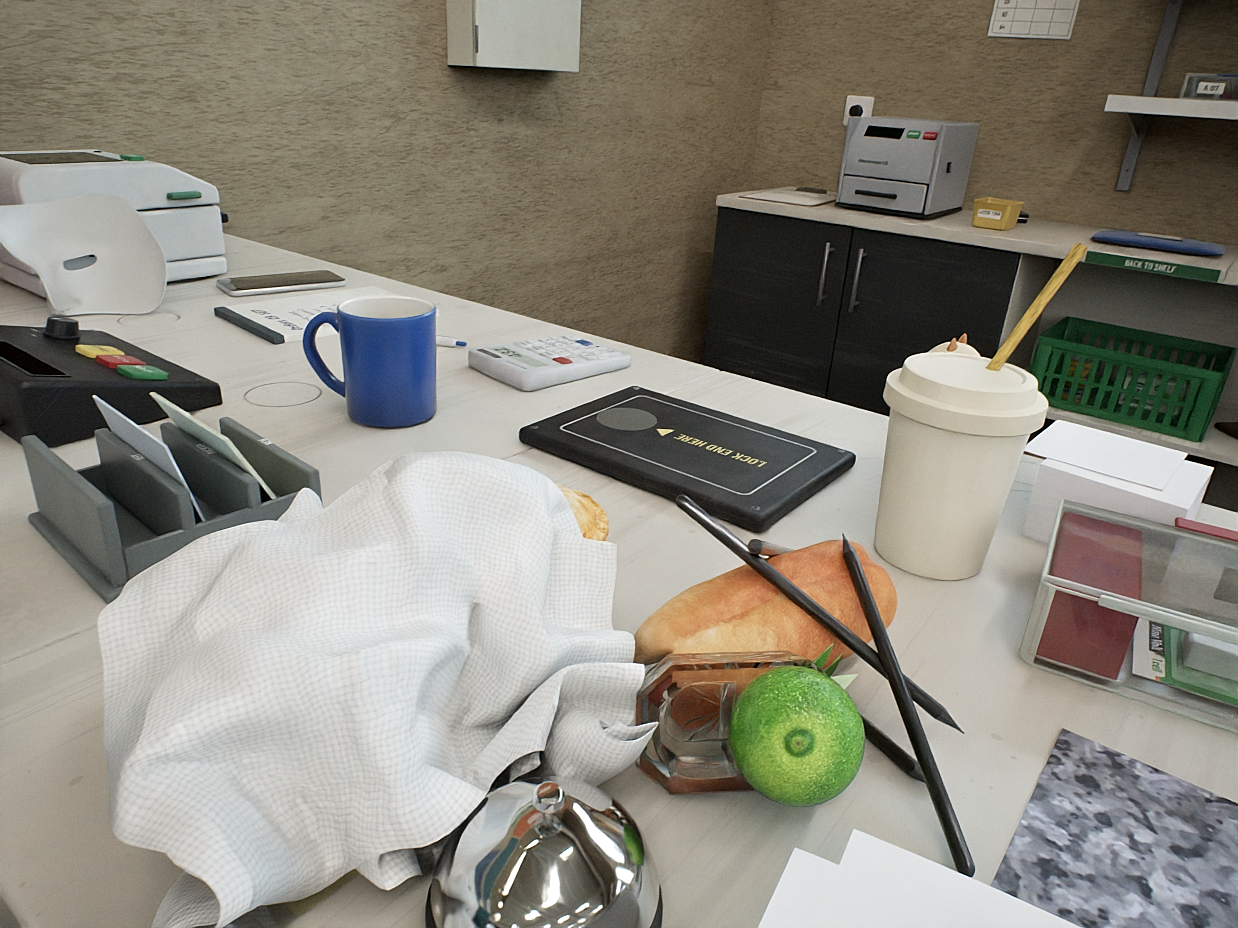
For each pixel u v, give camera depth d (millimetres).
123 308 989
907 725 382
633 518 604
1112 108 1976
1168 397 2152
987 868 347
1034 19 2267
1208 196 2153
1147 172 2216
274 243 1605
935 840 358
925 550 543
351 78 1630
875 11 2505
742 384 884
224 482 538
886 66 2530
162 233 1089
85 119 1304
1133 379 2047
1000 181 2433
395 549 333
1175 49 2109
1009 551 590
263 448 581
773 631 411
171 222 1094
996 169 2430
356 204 1719
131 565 478
